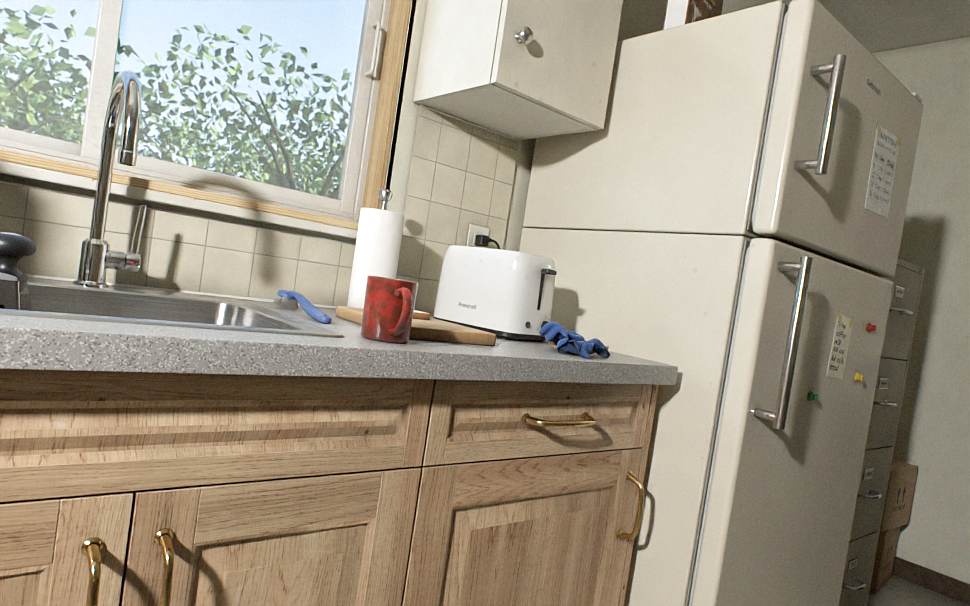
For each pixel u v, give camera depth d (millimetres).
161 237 1226
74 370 630
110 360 649
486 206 1736
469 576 1068
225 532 788
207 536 775
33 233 1096
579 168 1650
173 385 728
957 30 2787
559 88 1433
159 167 1290
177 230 1243
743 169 1298
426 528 994
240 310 1172
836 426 1559
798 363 1377
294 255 1402
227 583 799
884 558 2641
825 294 1423
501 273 1347
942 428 2766
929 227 2874
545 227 1731
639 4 2057
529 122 1582
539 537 1171
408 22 1527
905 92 1584
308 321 1085
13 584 658
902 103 1580
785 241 1321
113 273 1181
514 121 1594
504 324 1336
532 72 1375
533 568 1171
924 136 2923
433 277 1651
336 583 902
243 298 1339
